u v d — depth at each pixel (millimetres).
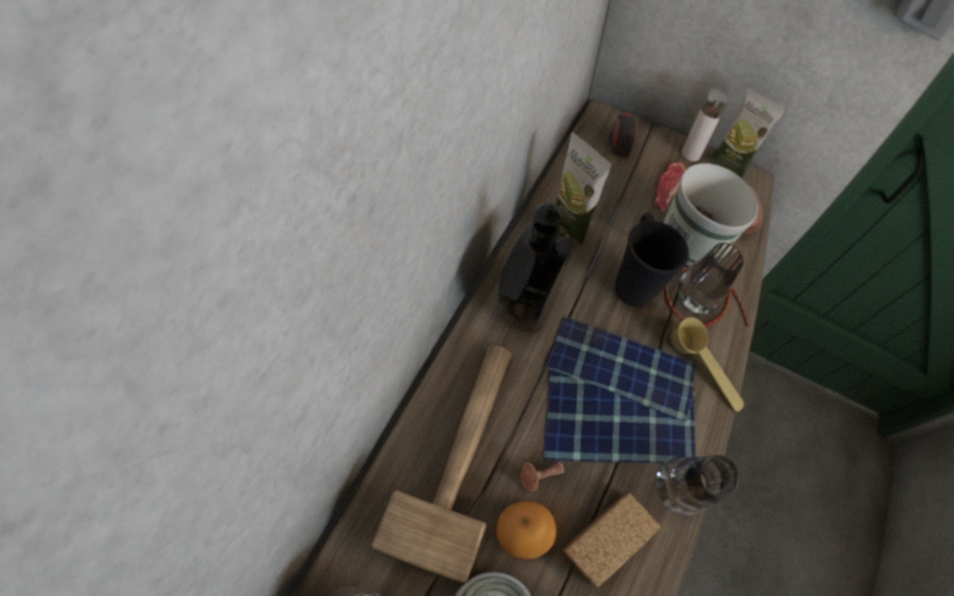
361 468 575
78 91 110
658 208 785
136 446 194
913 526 1073
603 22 783
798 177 834
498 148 547
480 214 597
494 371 604
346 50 227
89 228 135
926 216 776
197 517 264
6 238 105
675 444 582
